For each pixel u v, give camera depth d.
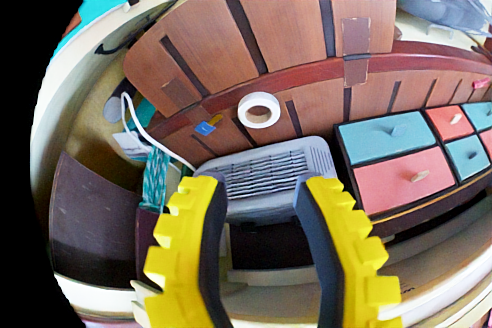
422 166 0.206
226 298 0.220
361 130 0.254
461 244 0.177
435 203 0.181
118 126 0.482
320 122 0.266
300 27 0.127
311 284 0.298
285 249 0.392
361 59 0.163
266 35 0.130
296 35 0.134
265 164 0.271
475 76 0.162
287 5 0.104
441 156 0.203
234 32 0.119
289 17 0.116
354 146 0.245
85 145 0.311
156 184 0.269
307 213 0.071
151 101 0.156
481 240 0.129
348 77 0.187
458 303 0.052
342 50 0.154
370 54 0.154
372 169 0.224
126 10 0.096
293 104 0.228
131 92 0.314
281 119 0.247
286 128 0.268
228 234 0.445
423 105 0.252
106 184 0.177
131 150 0.341
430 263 0.184
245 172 0.270
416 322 0.062
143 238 0.171
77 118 0.229
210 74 0.154
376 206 0.201
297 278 0.325
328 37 0.142
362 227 0.055
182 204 0.050
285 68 0.173
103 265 0.105
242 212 0.248
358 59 0.160
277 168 0.260
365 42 0.142
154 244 0.190
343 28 0.128
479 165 0.174
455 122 0.216
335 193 0.071
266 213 0.264
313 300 0.197
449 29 0.165
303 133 0.286
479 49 0.150
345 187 0.293
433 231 0.295
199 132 0.229
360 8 0.107
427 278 0.138
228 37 0.122
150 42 0.091
